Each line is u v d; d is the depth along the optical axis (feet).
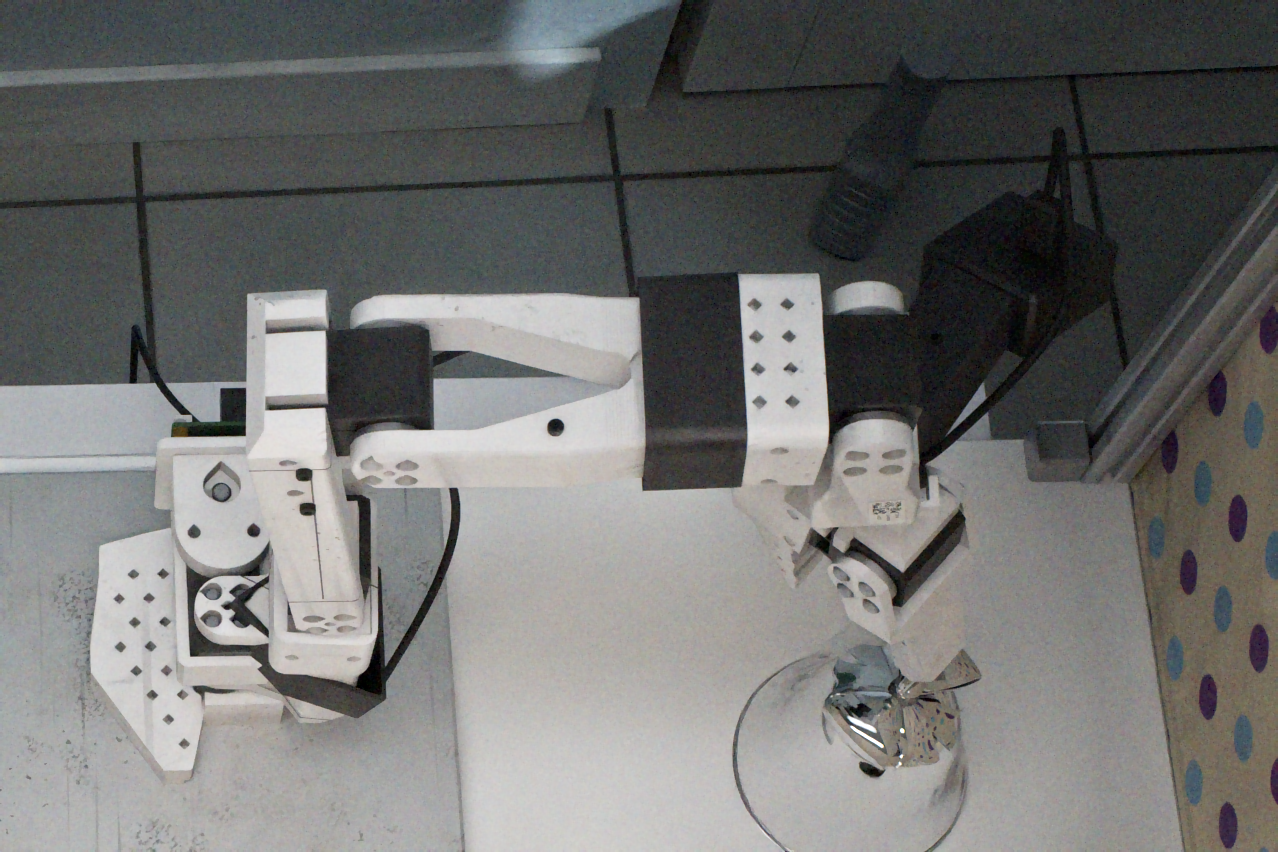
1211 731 3.459
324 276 6.718
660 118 6.880
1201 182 6.874
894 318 2.720
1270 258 3.150
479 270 6.736
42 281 6.692
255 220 6.758
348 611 3.080
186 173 6.792
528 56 6.606
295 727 3.517
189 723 3.462
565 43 6.609
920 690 3.298
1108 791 3.568
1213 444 3.433
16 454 3.674
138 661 3.485
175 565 3.364
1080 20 6.685
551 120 6.841
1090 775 3.574
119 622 3.500
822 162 6.856
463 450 2.721
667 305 2.722
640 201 6.809
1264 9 6.695
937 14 6.620
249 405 2.743
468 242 6.758
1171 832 3.554
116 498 3.605
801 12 6.568
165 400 3.705
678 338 2.709
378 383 2.743
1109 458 3.625
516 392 3.724
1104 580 3.657
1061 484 3.697
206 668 3.332
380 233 6.758
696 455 2.696
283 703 3.451
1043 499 3.690
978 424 3.731
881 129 6.363
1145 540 3.654
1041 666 3.617
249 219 6.759
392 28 6.503
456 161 6.827
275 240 6.744
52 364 6.626
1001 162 6.879
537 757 3.558
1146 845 3.547
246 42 6.515
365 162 6.817
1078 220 6.832
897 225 6.811
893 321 2.719
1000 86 6.937
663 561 3.646
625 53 6.665
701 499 3.674
